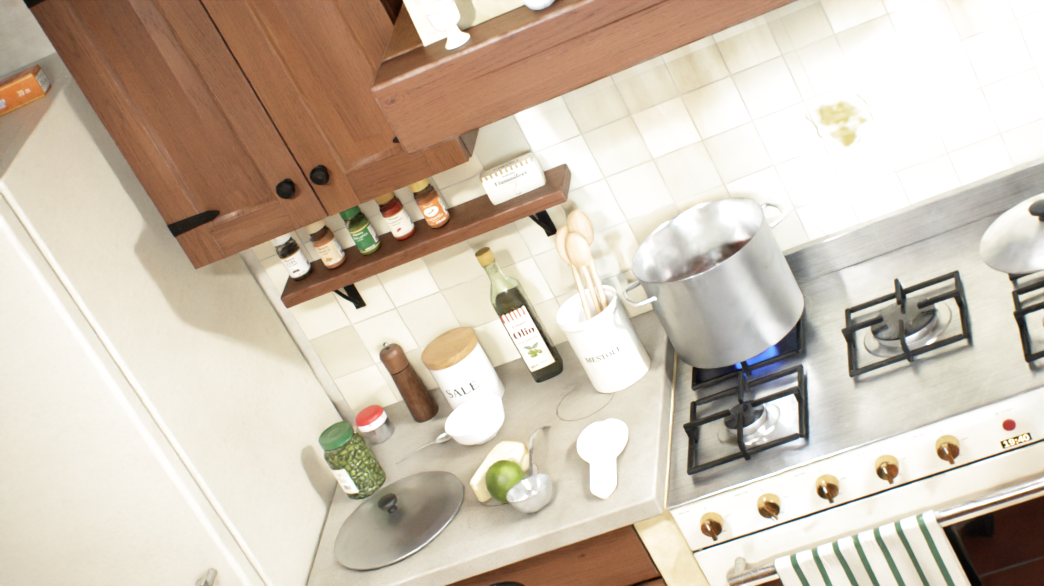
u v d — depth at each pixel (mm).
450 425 3935
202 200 3679
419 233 3925
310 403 4097
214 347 3802
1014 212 3432
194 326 3758
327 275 3960
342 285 3946
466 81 3168
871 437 3428
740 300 3671
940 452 3395
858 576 3490
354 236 3928
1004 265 3330
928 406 3426
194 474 3584
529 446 3725
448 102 3189
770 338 3714
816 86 3762
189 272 3813
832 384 3612
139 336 3560
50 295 3349
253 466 3782
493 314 4078
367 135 3574
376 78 3217
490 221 3844
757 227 3824
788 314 3730
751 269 3664
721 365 3737
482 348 4011
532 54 3134
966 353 3503
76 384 3431
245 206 3677
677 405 3789
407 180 3610
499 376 4102
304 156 3605
